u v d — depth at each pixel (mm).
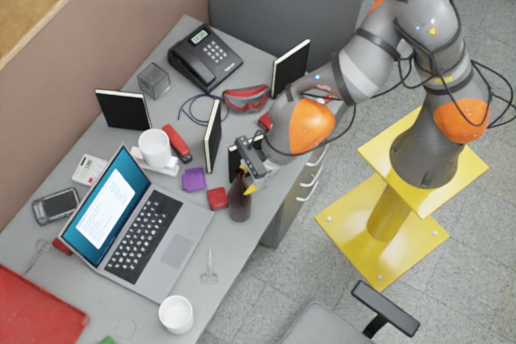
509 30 3112
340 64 1366
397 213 2257
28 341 1608
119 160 1650
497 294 2447
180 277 1705
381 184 2659
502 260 2517
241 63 2043
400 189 1929
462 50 1388
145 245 1729
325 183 2669
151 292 1667
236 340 2340
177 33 2120
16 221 1774
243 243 1757
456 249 2536
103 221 1655
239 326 2366
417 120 1805
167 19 2079
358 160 2727
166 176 1854
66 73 1680
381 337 2357
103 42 1777
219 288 1692
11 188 1707
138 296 1677
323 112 1419
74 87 1753
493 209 2627
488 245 2547
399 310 1734
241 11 2243
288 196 2041
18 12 1362
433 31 1253
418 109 2075
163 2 1993
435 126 1763
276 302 2414
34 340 1610
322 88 1418
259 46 2365
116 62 1904
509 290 2456
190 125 1942
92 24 1680
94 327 1634
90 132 1922
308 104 1429
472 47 3052
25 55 1480
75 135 1892
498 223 2596
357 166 2713
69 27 1589
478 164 1978
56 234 1757
